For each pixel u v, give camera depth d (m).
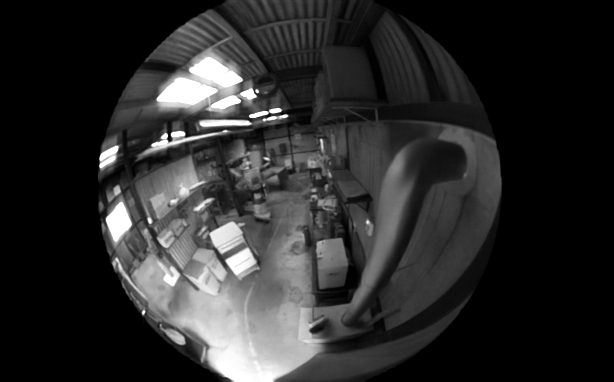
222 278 1.856
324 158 3.098
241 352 0.670
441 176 0.174
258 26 0.416
